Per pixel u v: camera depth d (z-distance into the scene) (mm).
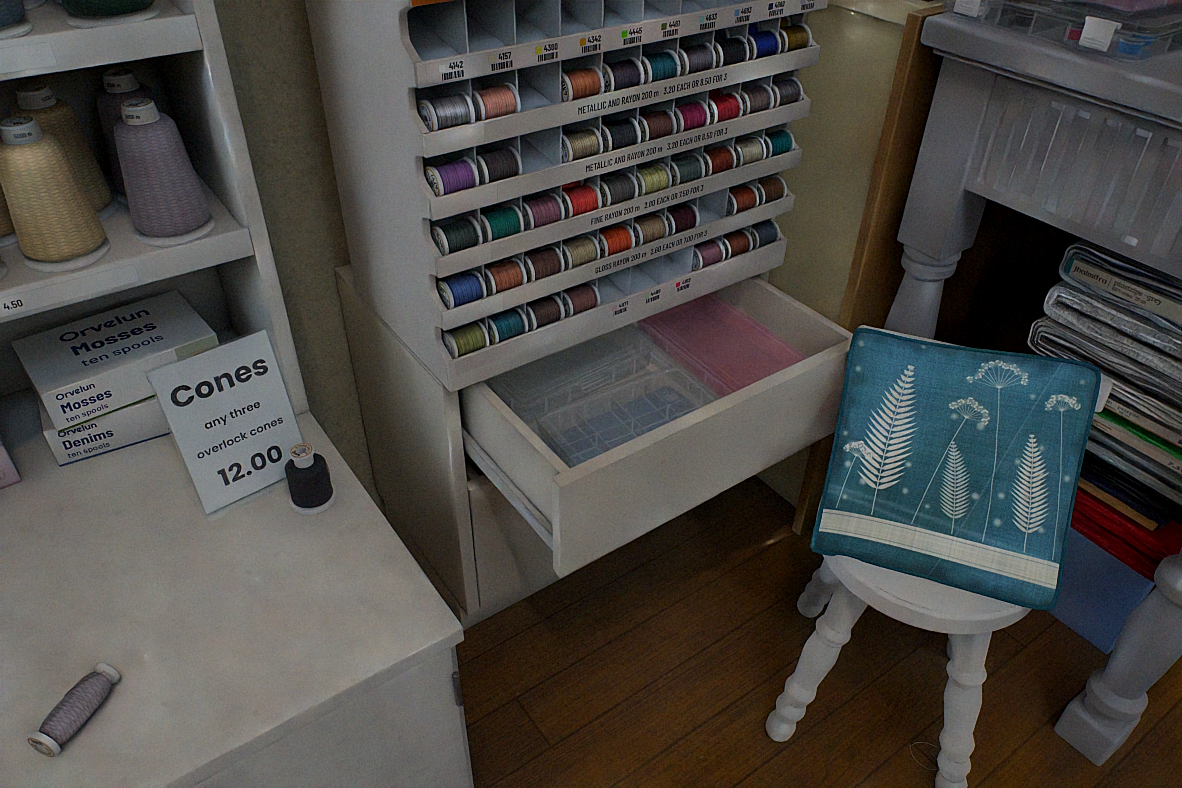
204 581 728
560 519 813
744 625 1201
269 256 794
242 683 652
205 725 625
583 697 1108
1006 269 1284
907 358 889
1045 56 786
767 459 990
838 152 1068
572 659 1153
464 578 1079
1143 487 967
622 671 1140
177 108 848
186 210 745
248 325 943
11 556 746
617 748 1054
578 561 870
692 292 1023
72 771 596
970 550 846
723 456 928
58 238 703
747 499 1397
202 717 630
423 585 729
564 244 894
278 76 924
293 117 956
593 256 905
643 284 1002
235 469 785
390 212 842
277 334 840
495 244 816
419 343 907
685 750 1053
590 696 1110
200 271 975
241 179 744
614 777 1025
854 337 918
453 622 700
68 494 807
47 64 621
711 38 863
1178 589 880
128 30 640
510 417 868
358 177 884
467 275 840
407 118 731
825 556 922
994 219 1183
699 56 854
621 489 846
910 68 906
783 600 1237
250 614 702
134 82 769
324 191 1021
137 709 634
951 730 957
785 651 1169
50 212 691
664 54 838
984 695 1121
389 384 1051
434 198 754
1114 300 924
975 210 967
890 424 877
